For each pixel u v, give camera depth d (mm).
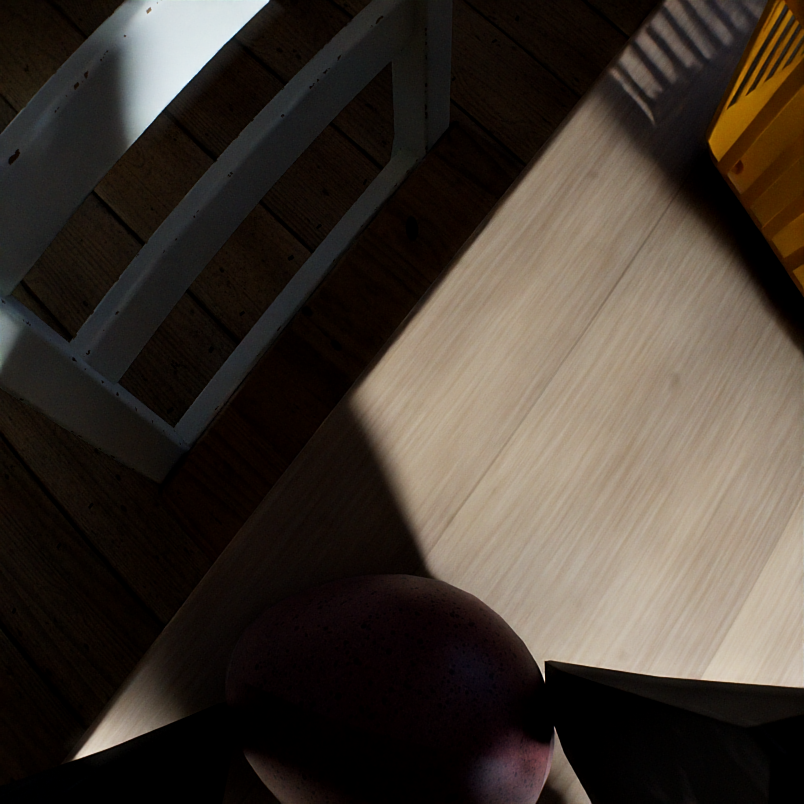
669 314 199
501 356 193
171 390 945
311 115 397
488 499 185
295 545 180
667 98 215
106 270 973
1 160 235
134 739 113
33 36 1047
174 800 110
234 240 993
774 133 211
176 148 1018
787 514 189
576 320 197
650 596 183
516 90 1073
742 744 75
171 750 112
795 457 193
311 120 401
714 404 195
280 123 376
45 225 268
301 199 1012
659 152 210
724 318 200
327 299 504
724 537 187
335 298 504
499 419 190
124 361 375
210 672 172
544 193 204
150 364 950
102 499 909
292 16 1077
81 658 866
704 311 200
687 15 223
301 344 496
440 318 194
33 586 879
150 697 170
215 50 297
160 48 268
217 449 478
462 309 195
